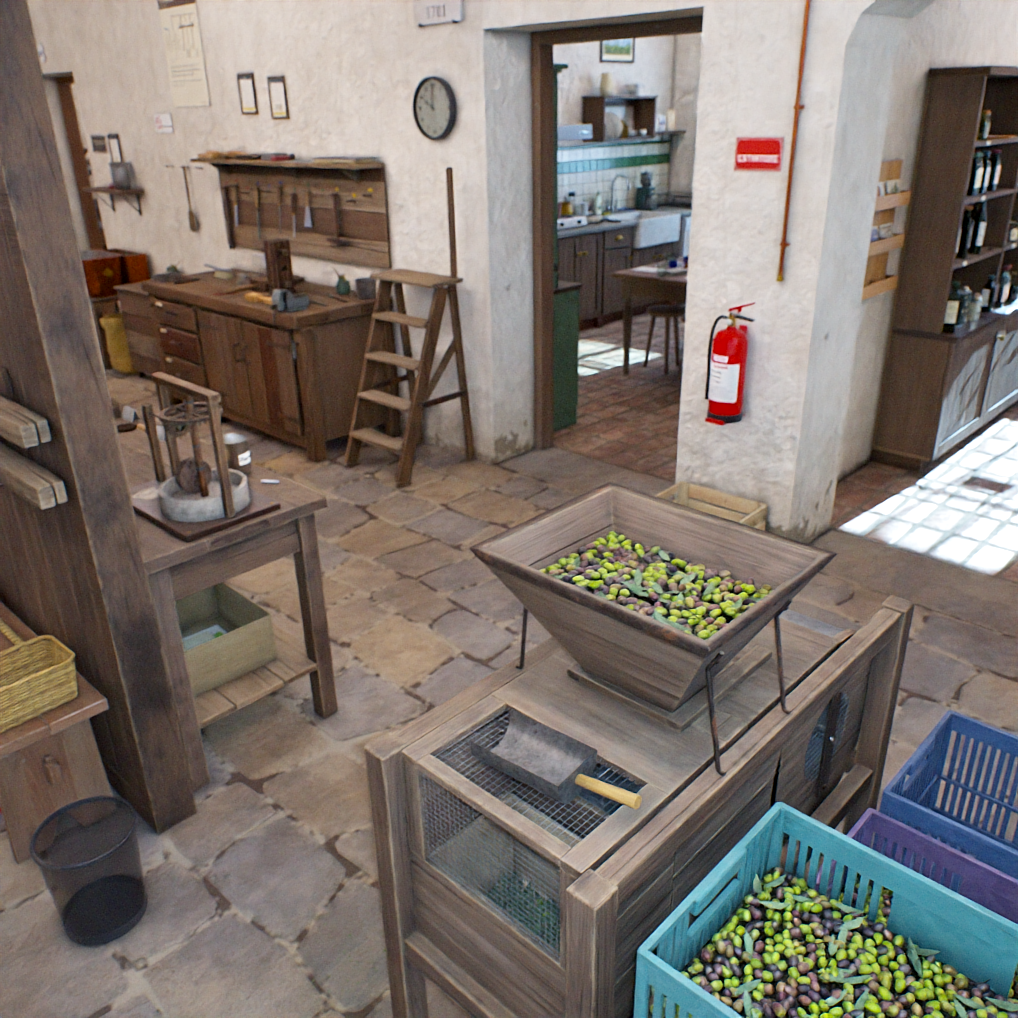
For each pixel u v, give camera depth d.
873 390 4.842
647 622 1.362
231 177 6.075
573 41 4.324
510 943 1.488
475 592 3.797
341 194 5.321
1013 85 4.692
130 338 6.873
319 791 2.708
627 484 4.842
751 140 3.507
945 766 2.751
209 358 5.681
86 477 2.128
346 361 5.221
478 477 4.983
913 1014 1.146
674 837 1.373
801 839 1.336
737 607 1.530
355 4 4.790
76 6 6.874
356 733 2.954
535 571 1.519
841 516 4.415
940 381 4.660
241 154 5.807
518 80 4.507
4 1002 2.085
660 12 3.672
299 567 2.812
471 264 4.789
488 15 4.207
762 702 1.646
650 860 1.332
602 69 8.214
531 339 5.097
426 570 3.991
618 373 6.850
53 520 2.329
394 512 4.571
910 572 3.877
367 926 2.257
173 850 2.507
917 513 4.423
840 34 3.170
